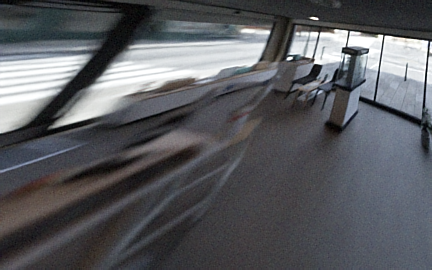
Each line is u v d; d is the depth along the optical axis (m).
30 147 2.622
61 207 1.230
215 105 2.986
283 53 4.248
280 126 2.311
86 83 2.819
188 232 1.519
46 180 1.369
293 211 1.485
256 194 1.620
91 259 1.264
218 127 2.447
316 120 2.389
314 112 2.579
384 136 2.151
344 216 1.440
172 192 1.647
